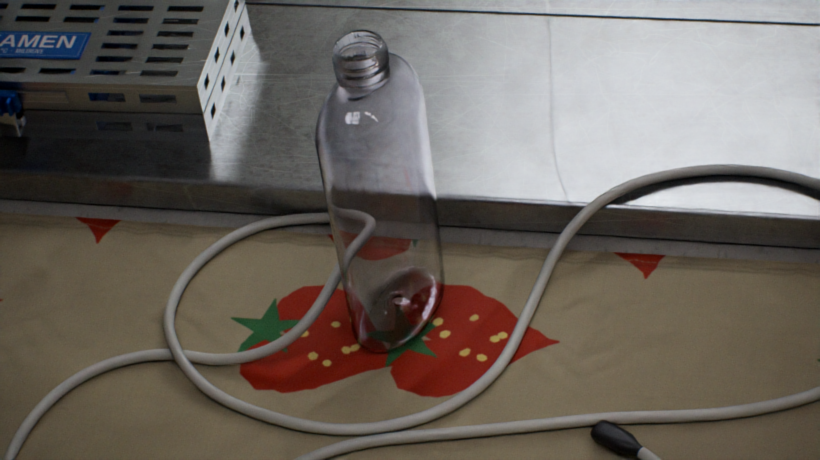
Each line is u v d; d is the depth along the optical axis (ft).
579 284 3.149
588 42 3.485
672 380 2.983
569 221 3.215
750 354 3.003
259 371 3.089
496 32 3.533
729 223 3.148
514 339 3.054
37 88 3.386
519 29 3.532
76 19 3.665
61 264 3.315
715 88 3.358
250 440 2.988
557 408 2.968
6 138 3.468
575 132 3.316
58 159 3.412
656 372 2.998
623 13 3.533
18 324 3.223
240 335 3.150
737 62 3.401
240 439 2.992
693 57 3.423
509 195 3.222
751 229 3.147
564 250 3.208
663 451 2.886
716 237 3.173
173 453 2.986
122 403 3.071
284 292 3.209
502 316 3.117
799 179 3.151
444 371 3.046
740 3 3.517
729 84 3.361
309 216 3.308
